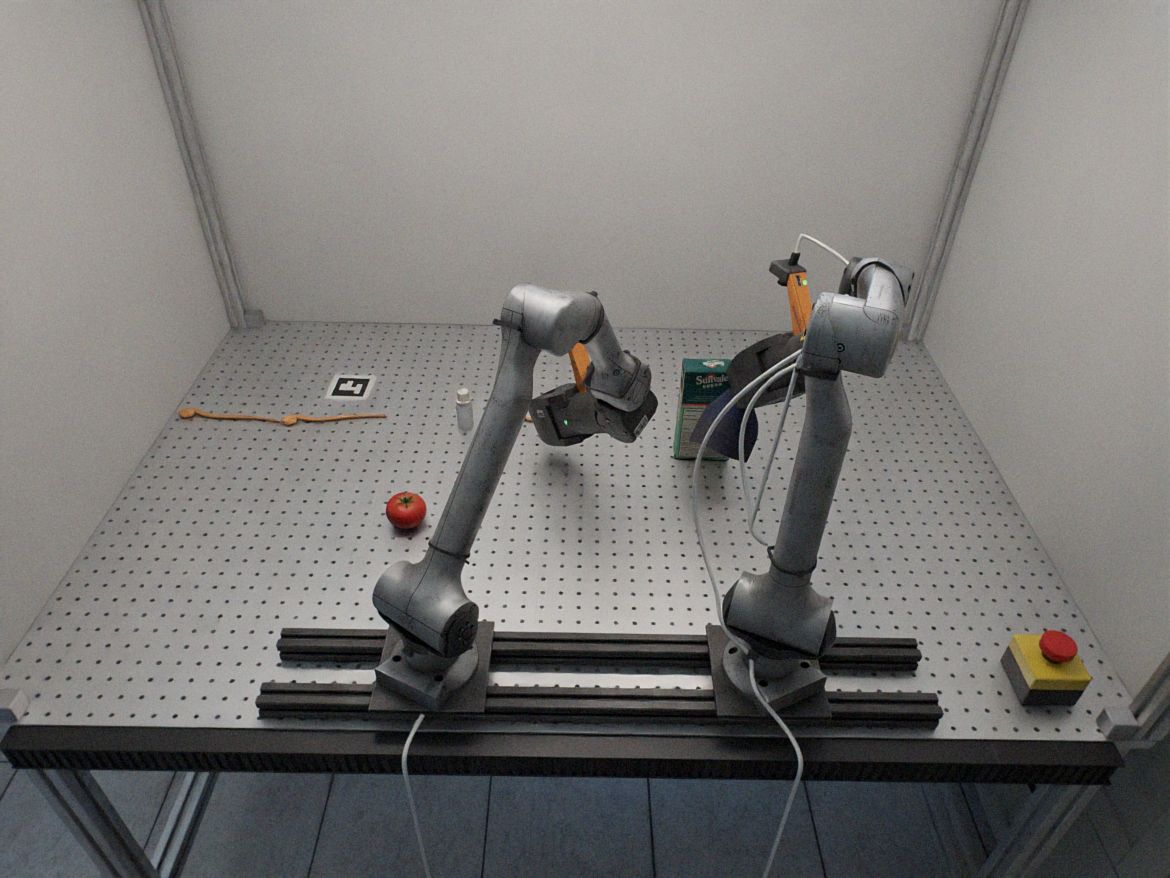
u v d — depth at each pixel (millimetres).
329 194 1531
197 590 1134
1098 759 966
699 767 971
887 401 1519
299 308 1680
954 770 970
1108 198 1093
